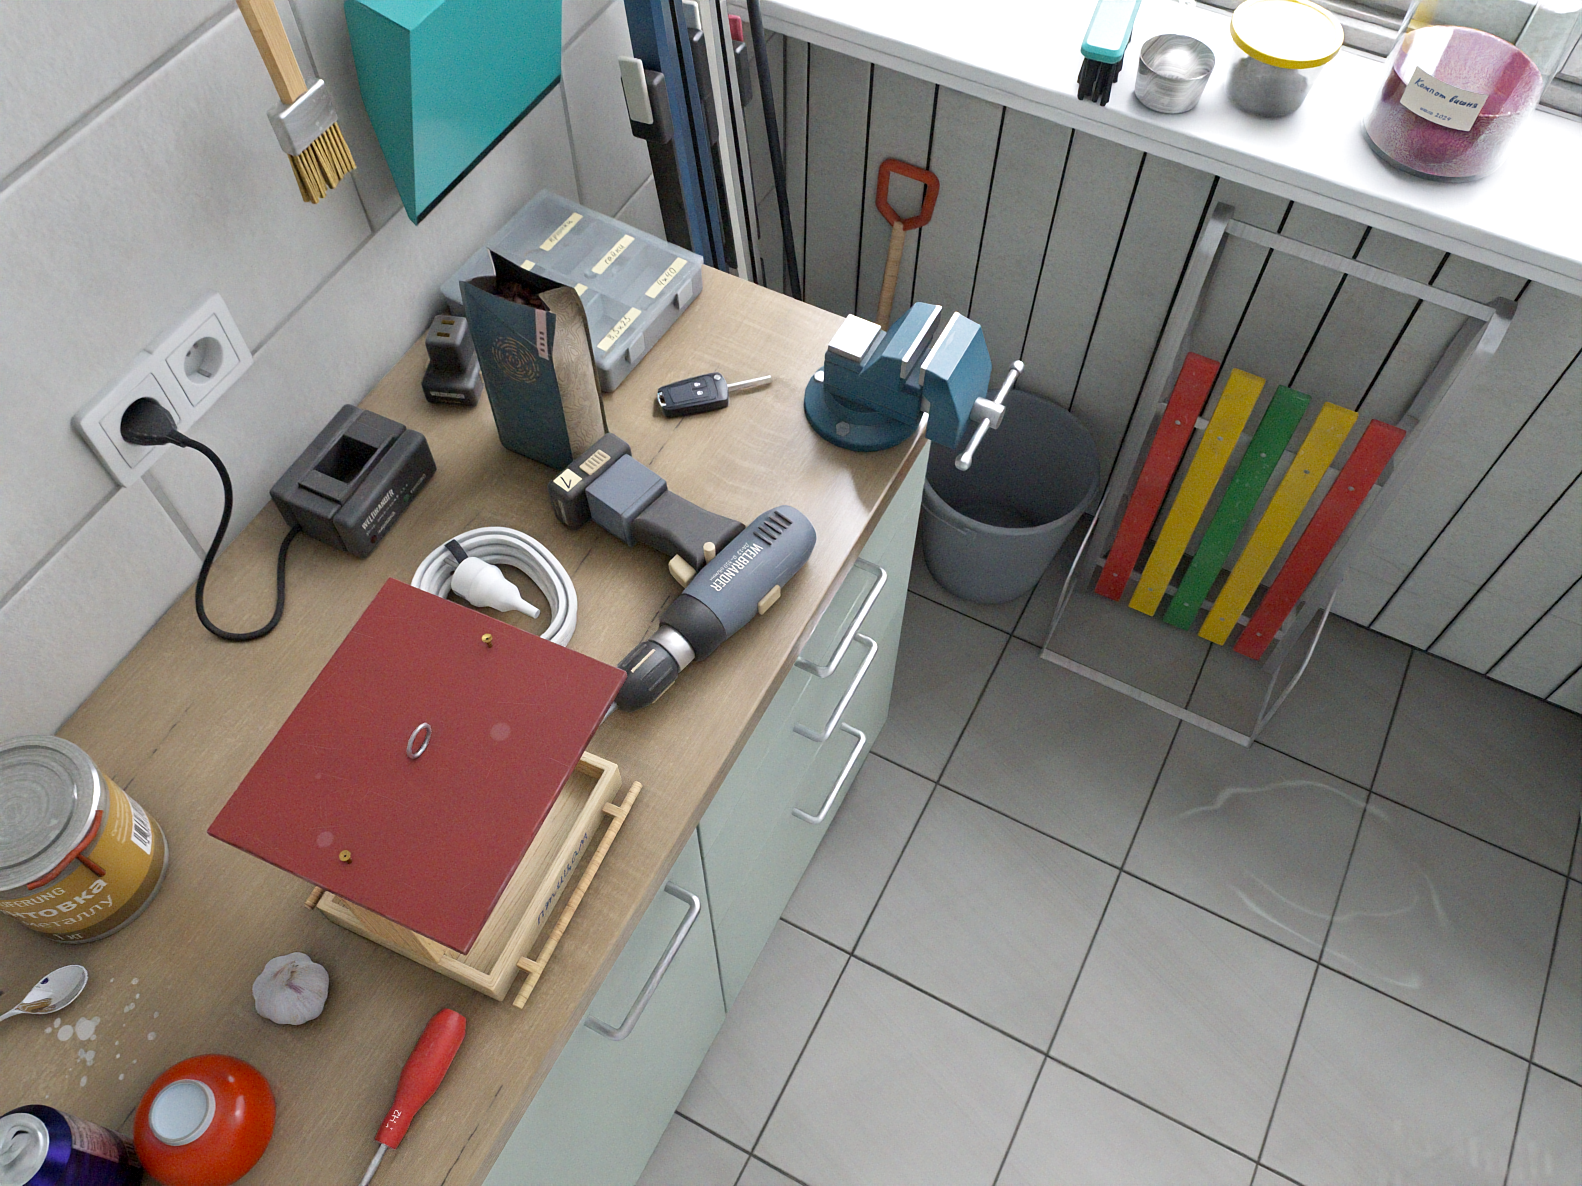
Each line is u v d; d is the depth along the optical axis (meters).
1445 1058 1.742
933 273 1.959
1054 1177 1.659
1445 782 1.963
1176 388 1.664
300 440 1.161
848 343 1.136
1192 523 1.852
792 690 1.219
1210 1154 1.675
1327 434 1.602
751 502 1.150
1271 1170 1.667
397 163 1.052
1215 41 1.409
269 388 1.095
